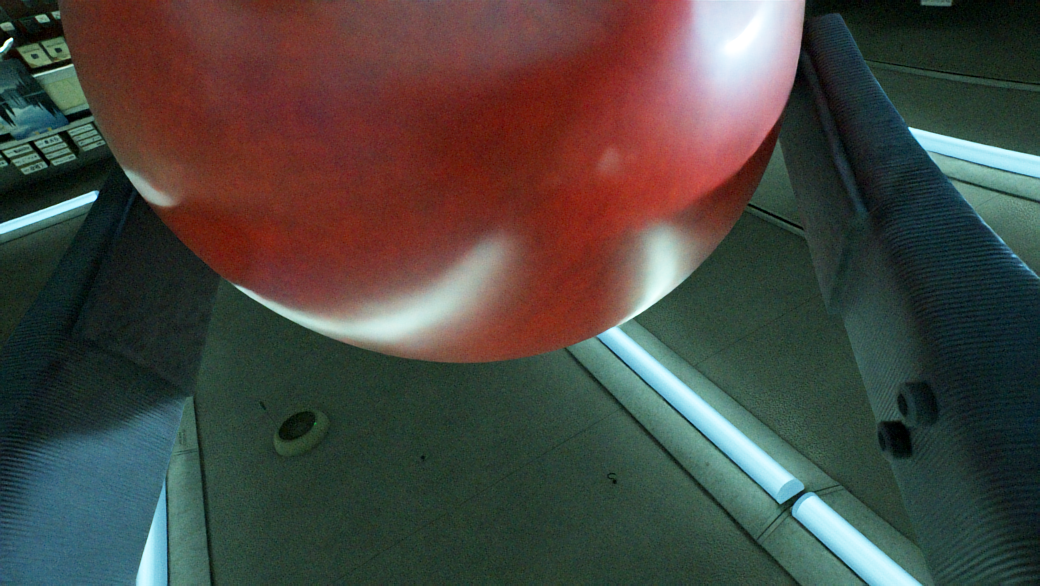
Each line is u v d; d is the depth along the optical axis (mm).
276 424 2223
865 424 1662
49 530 66
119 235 77
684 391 1772
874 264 56
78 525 68
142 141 54
